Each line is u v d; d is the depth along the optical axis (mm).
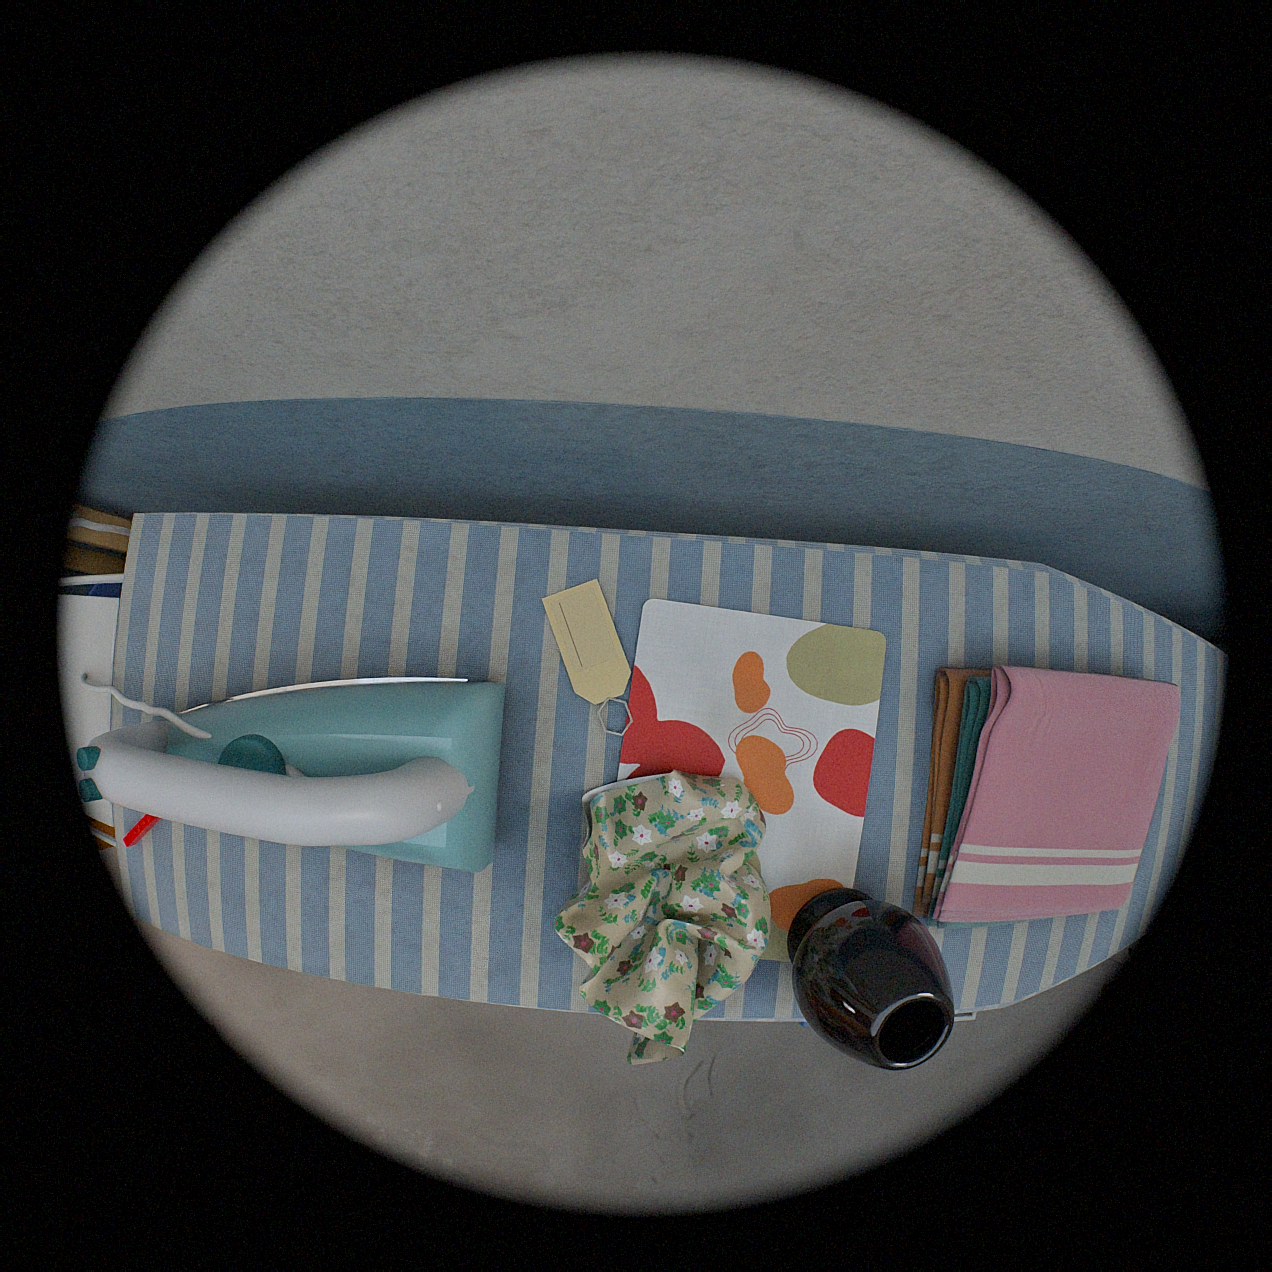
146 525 348
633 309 200
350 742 261
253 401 280
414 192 142
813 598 343
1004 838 305
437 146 124
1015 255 145
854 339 206
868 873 330
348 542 346
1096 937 324
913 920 271
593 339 222
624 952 294
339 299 194
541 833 332
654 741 334
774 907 326
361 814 204
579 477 391
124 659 340
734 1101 1137
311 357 237
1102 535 411
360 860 330
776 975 325
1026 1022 1146
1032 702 286
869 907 277
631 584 344
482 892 329
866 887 329
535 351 233
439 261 174
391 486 434
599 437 320
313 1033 1146
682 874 299
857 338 205
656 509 457
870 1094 1136
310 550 346
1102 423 237
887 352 212
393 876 329
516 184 140
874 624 342
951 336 195
